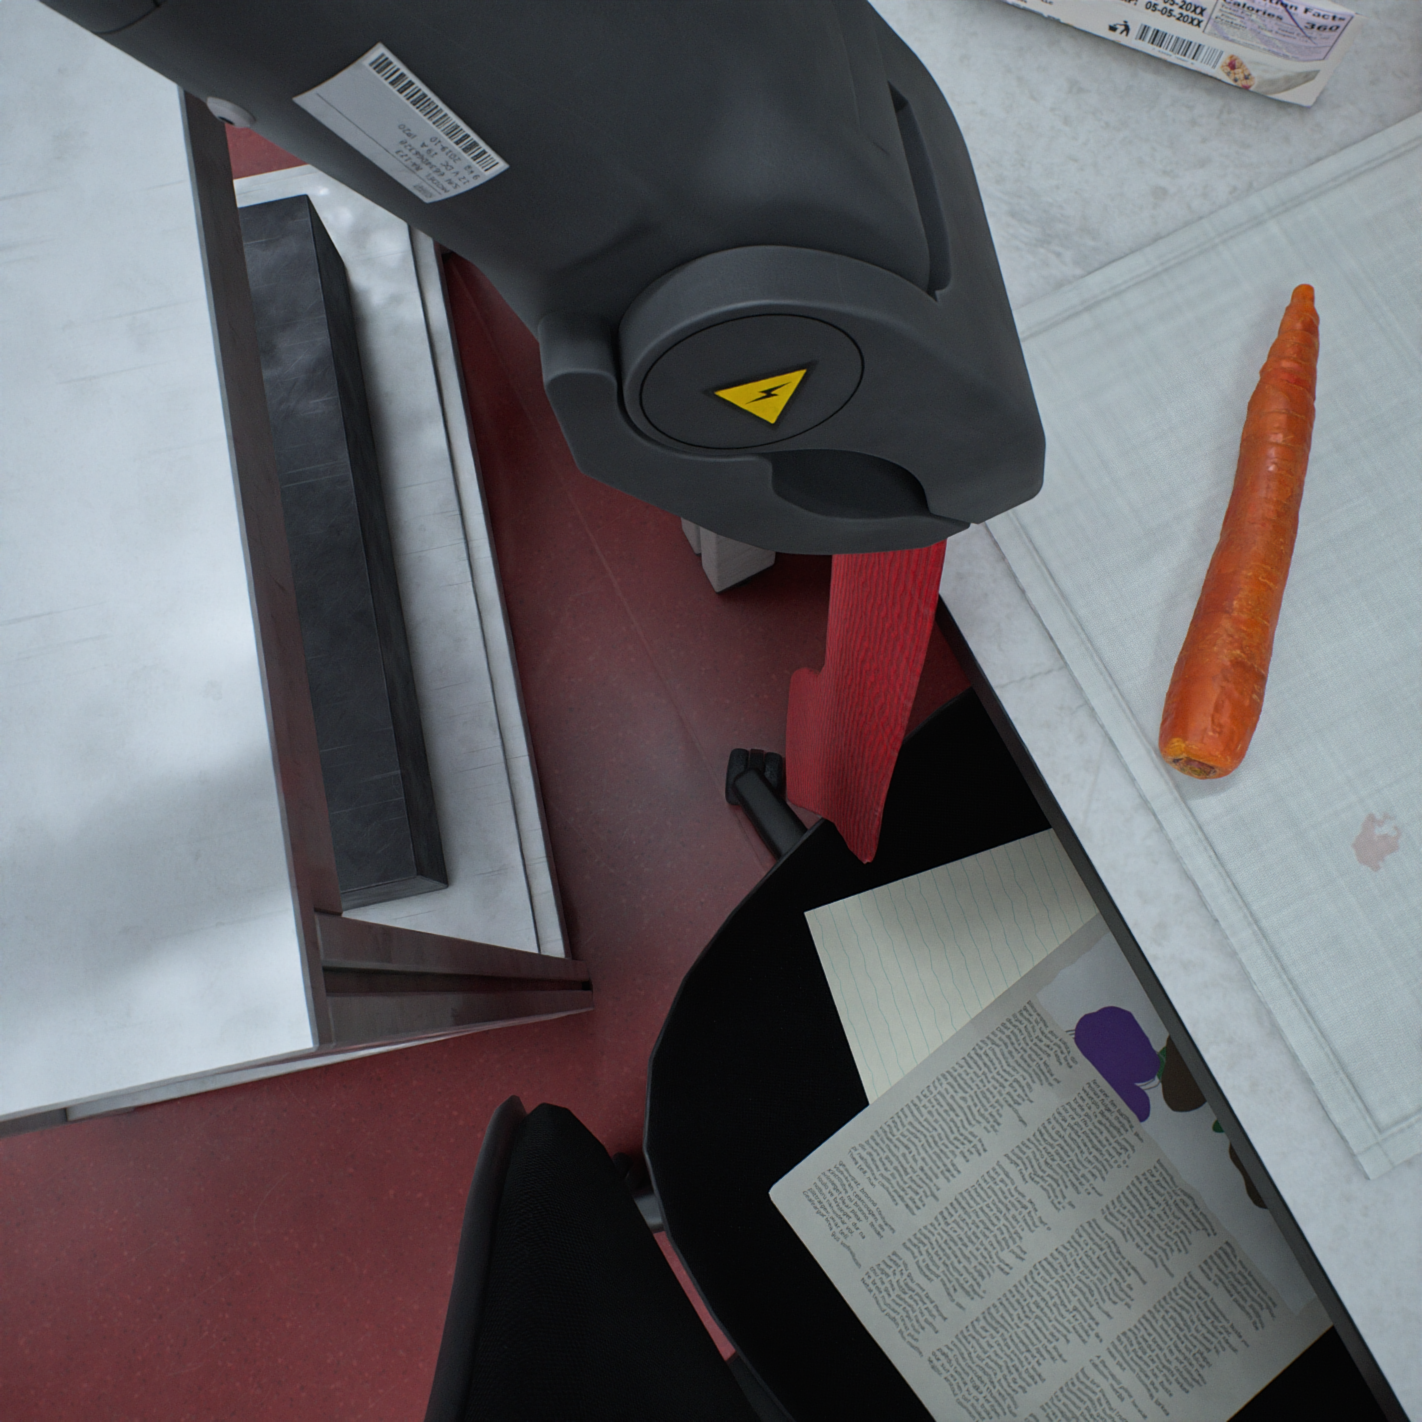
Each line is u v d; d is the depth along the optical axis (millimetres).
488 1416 348
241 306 457
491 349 1267
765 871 1153
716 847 1158
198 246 419
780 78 189
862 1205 655
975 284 239
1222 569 402
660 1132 673
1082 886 685
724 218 196
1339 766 406
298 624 444
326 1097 1121
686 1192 662
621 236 193
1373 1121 384
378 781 924
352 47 156
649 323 205
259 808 380
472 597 1057
